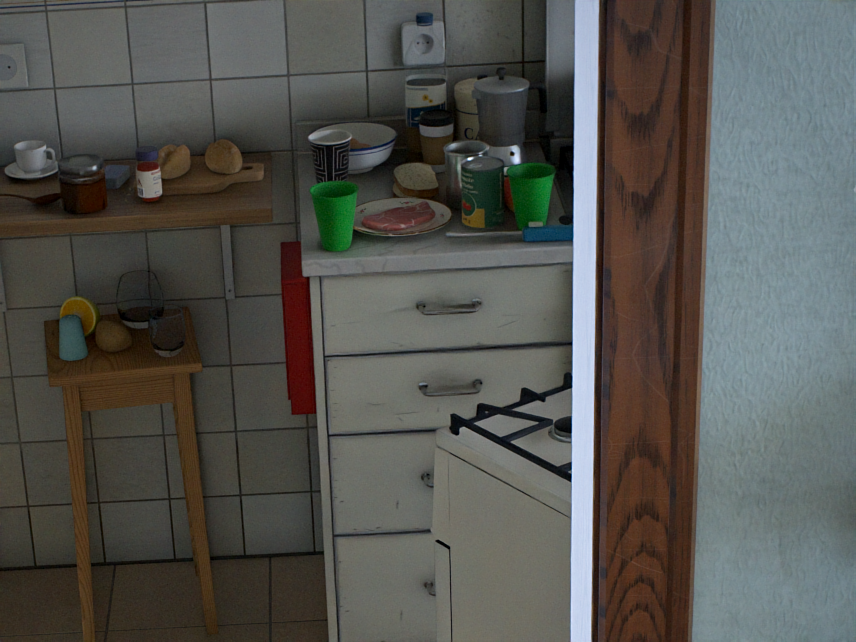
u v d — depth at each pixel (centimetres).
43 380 443.2
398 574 398.4
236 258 431.2
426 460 387.6
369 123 413.7
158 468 452.7
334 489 390.1
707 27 143.3
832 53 146.0
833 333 155.5
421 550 396.1
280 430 448.9
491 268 370.6
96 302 435.3
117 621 441.5
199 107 416.9
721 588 165.2
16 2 407.1
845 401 158.0
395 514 392.6
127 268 432.0
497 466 295.6
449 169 383.3
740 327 155.2
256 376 443.2
